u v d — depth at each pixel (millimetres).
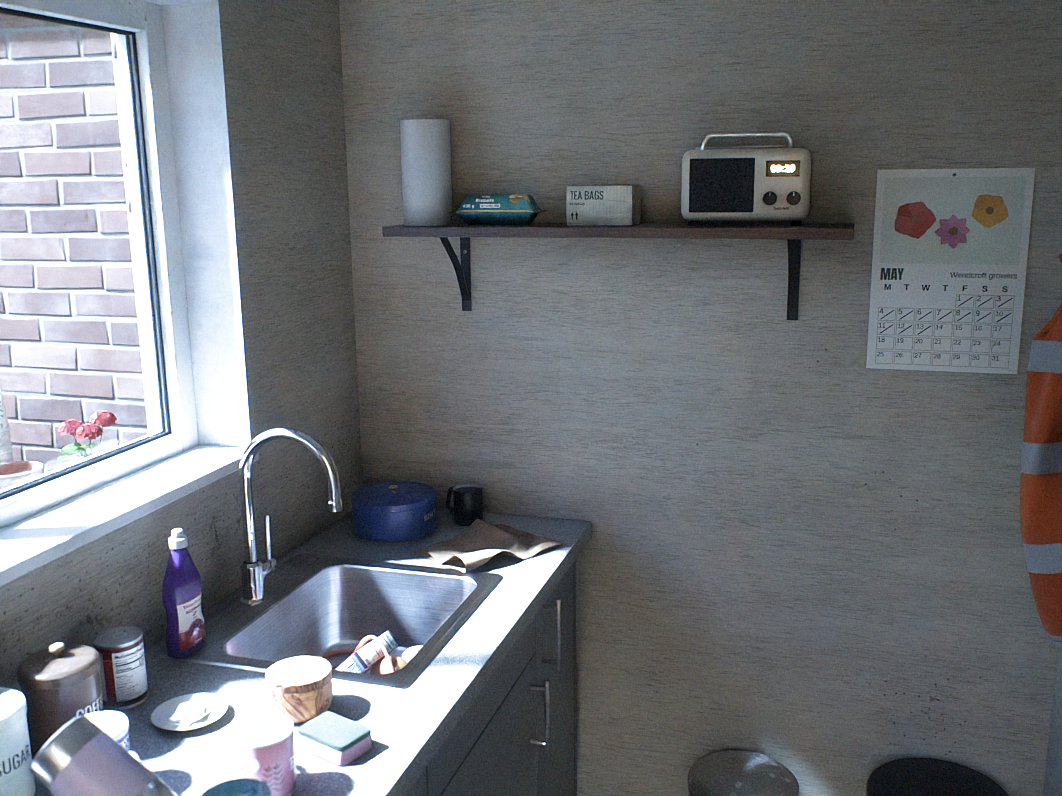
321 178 2396
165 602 1791
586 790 2680
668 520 2462
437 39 2382
